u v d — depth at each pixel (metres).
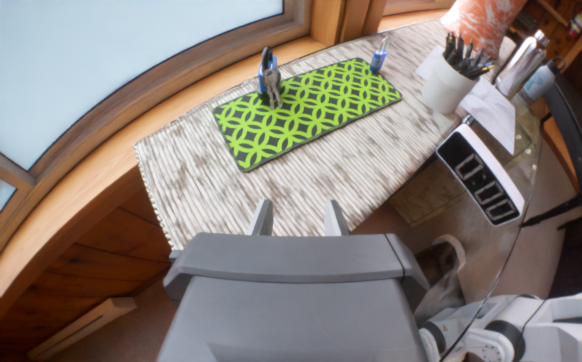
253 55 0.451
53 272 0.325
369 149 0.292
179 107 0.380
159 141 0.284
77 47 0.212
